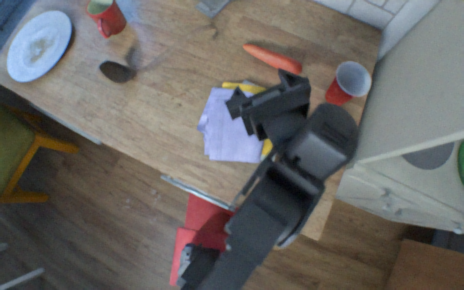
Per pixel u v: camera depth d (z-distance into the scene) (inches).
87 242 52.42
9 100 60.56
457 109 11.32
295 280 50.88
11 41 23.92
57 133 58.21
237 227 8.66
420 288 34.58
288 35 23.34
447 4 14.75
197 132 21.25
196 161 20.73
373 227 53.17
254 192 9.14
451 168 23.22
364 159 22.04
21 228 52.64
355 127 9.65
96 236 52.78
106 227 53.29
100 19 20.30
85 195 54.85
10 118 40.20
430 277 33.69
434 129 13.00
